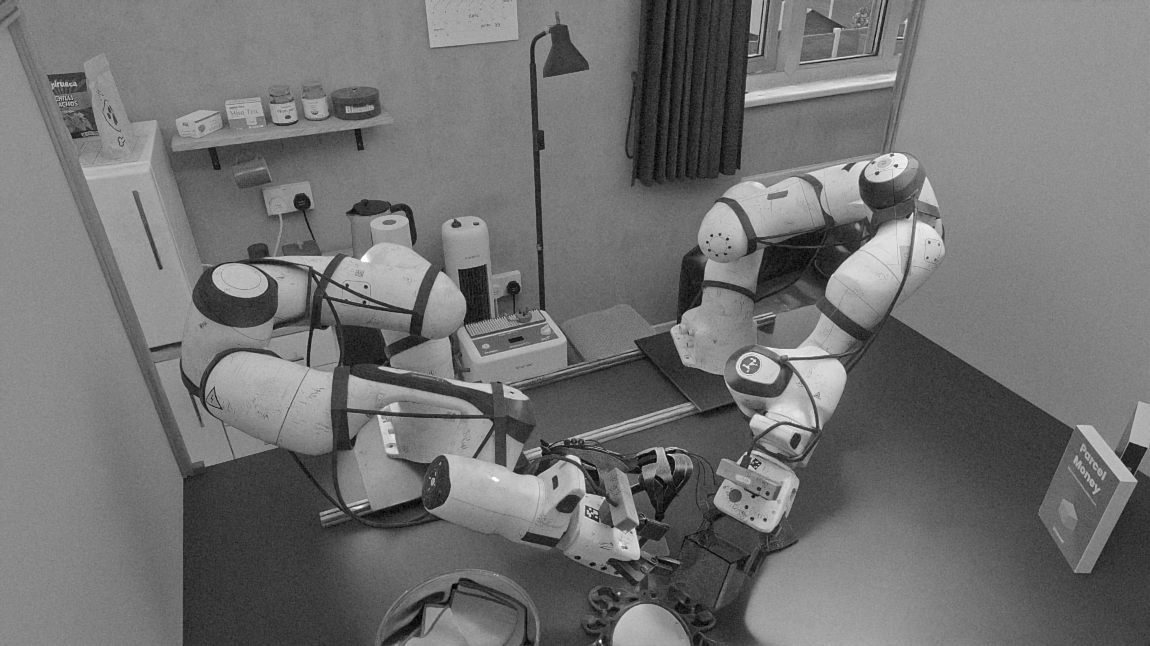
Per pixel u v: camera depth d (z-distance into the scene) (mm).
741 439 1475
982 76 1497
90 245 1133
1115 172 1306
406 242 2202
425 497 933
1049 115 1390
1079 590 1159
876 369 1673
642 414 1547
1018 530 1264
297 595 1171
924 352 1728
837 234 2925
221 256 2443
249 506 1338
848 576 1188
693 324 1643
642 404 1576
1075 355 1449
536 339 2462
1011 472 1385
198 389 1019
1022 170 1464
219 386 928
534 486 957
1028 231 1481
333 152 2426
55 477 759
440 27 2363
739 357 1185
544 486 966
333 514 1291
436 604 1127
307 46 2246
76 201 1109
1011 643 1082
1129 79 1252
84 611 749
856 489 1353
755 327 1636
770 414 1141
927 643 1084
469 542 1259
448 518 919
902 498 1332
